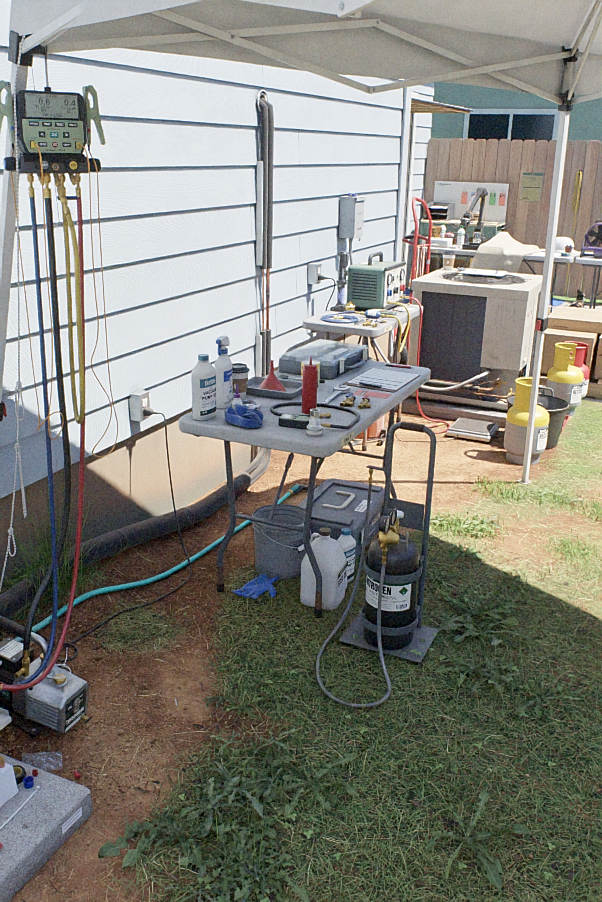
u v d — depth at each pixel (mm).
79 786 2181
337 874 2031
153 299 3509
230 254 4042
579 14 3208
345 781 2335
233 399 3195
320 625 3095
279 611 3154
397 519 2829
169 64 3346
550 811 2246
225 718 2572
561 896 1981
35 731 2431
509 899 1978
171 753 2421
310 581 3170
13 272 2764
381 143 5616
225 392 3061
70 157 2133
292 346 4852
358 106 5165
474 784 2334
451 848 2120
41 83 2744
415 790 2307
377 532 3822
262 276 4303
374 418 3101
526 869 2058
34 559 2975
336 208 5106
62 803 2124
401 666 2854
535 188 9858
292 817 2151
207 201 3766
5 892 1920
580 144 9528
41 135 2073
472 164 10096
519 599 3290
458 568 3531
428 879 2027
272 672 2799
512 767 2402
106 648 2861
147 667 2797
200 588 3330
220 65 3684
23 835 2023
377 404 3183
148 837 2103
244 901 1950
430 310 5435
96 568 3223
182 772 2345
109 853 2071
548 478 4551
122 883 1995
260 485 4360
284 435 2815
